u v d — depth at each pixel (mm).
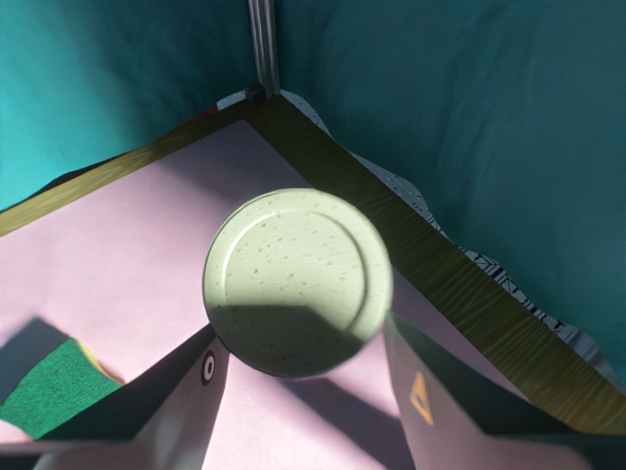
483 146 305
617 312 303
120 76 400
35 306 358
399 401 109
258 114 495
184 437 89
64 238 398
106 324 348
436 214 398
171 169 446
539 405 308
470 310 351
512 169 297
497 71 267
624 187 241
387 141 413
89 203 421
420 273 372
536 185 298
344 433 299
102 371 307
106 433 70
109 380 294
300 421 304
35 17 330
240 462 289
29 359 332
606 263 278
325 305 84
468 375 86
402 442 295
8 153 390
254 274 86
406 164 418
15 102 370
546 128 263
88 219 410
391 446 293
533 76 246
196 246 390
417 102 359
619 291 290
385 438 296
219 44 460
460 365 91
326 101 452
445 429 83
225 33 454
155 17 389
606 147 242
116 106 418
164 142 471
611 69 220
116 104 417
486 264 1357
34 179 425
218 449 294
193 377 92
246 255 86
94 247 391
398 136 399
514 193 313
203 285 85
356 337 83
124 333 343
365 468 286
